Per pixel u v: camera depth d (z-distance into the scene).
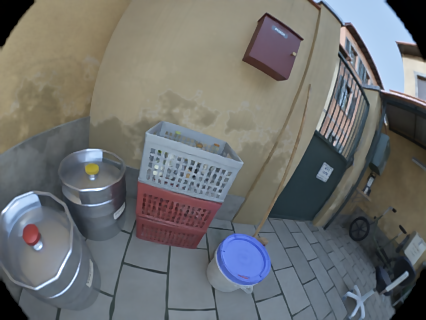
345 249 1.138
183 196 0.577
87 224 0.448
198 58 0.623
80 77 0.423
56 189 0.442
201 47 0.594
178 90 0.694
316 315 0.341
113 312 0.243
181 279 0.567
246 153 0.911
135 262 0.548
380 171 0.994
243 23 0.528
